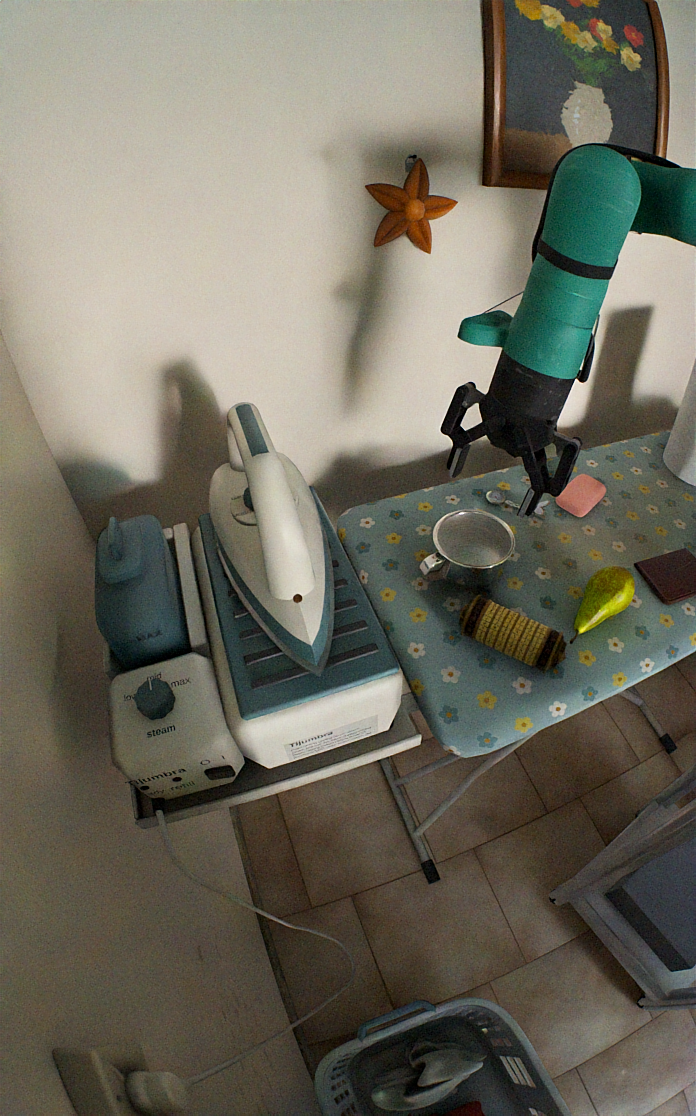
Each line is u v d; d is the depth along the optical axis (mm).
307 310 621
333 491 845
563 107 485
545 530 692
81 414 610
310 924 1077
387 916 1083
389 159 509
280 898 1124
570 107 485
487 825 1223
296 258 568
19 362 532
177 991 436
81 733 488
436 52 416
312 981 979
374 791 1312
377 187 523
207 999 505
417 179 522
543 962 962
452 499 746
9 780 317
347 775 1348
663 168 300
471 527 657
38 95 327
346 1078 775
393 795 1284
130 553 471
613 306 752
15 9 200
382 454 825
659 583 603
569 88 463
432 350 719
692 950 732
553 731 1388
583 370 434
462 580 602
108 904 390
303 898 1123
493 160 520
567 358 407
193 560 579
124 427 645
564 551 663
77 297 509
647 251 688
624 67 435
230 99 411
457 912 1076
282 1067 631
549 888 1089
